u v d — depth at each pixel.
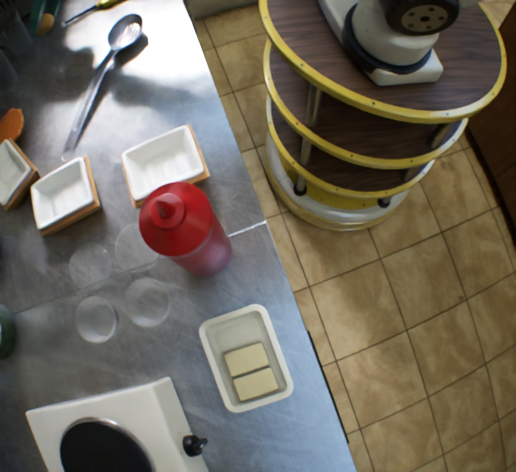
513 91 1.076
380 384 1.338
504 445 1.219
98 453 0.422
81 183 0.578
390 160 0.826
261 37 1.715
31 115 0.646
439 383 1.321
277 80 0.885
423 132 0.839
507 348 1.328
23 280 0.569
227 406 0.499
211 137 0.608
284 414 0.508
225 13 1.769
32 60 0.685
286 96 0.873
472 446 1.238
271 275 0.554
